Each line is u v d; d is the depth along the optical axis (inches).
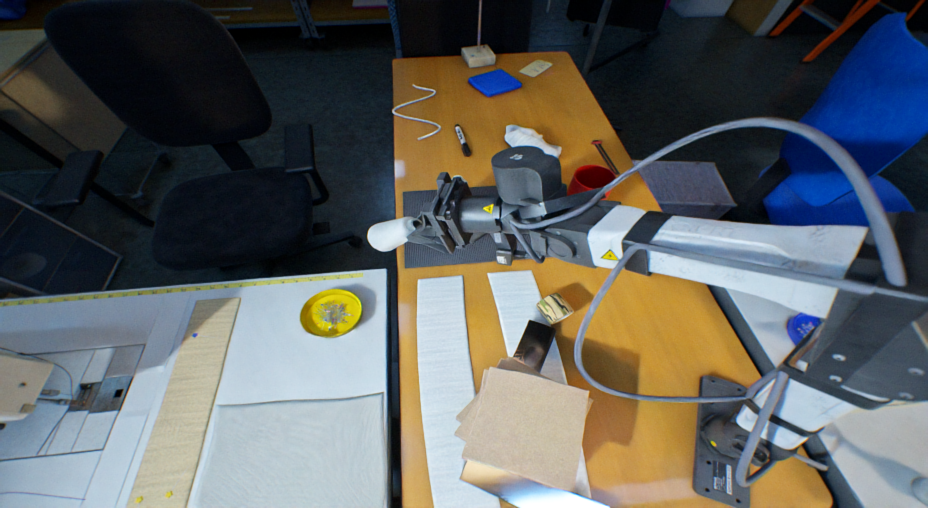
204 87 40.14
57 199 34.85
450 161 34.99
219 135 44.87
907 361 8.59
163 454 19.64
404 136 37.19
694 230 11.63
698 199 59.89
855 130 34.24
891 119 30.80
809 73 99.47
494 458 17.29
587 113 39.76
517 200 15.42
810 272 9.11
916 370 8.57
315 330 23.63
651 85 95.37
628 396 15.66
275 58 102.30
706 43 109.28
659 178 62.79
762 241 10.26
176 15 34.28
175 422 20.57
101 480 18.99
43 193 70.99
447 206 16.80
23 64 48.78
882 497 18.79
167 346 23.25
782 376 12.15
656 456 20.48
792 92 93.86
